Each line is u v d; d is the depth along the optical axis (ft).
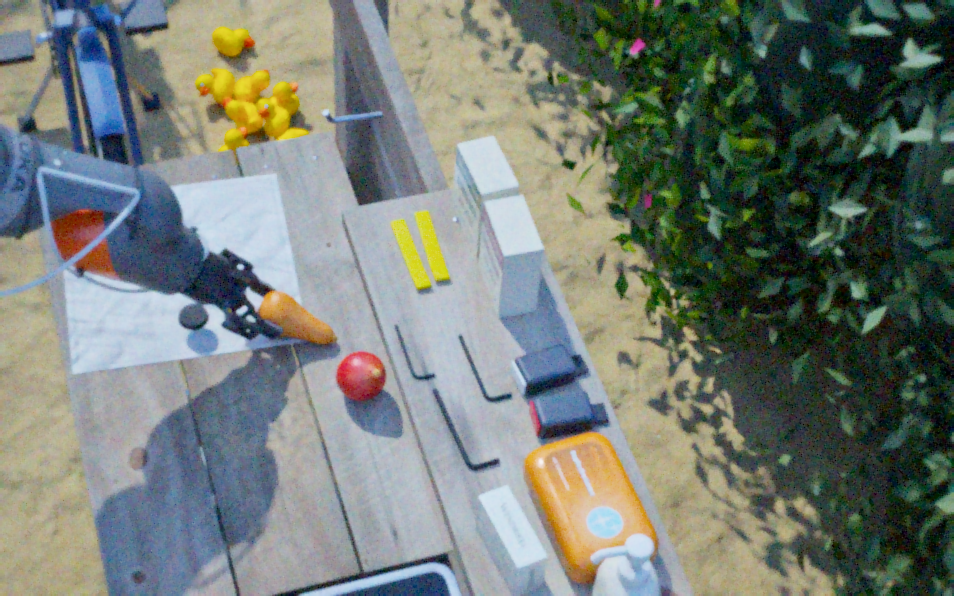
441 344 5.934
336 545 7.343
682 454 11.142
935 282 8.375
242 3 13.738
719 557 10.654
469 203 6.106
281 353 7.990
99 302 8.122
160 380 7.854
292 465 7.594
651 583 4.945
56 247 6.936
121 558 7.247
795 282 9.703
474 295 6.083
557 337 5.981
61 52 10.057
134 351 7.947
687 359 11.653
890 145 7.697
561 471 5.440
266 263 8.332
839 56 8.808
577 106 13.184
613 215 12.468
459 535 5.444
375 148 8.560
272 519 7.409
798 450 11.211
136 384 7.832
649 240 11.368
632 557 4.813
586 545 5.270
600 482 5.421
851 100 8.969
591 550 5.259
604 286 12.027
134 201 7.029
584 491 5.396
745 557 10.662
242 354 7.974
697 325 11.848
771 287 9.885
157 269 7.343
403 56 13.437
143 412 7.734
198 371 7.898
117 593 7.140
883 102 8.385
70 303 8.109
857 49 8.693
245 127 12.497
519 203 5.912
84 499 10.688
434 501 7.512
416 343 5.931
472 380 5.841
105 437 7.637
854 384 8.836
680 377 11.550
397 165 6.974
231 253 7.910
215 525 7.375
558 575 5.370
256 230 8.466
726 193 10.417
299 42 13.485
